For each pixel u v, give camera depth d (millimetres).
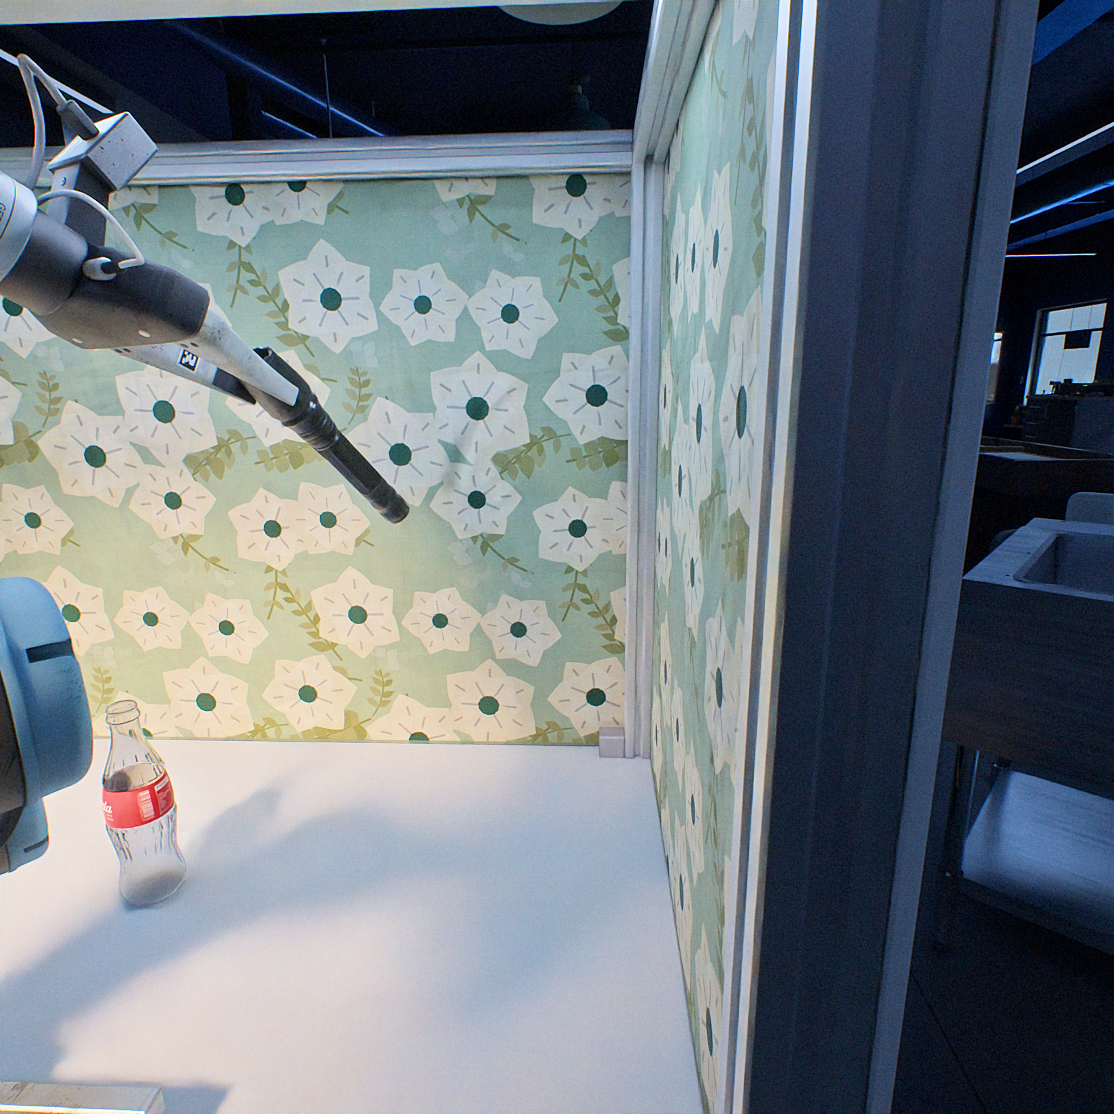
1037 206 7027
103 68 2875
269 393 499
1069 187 6486
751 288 297
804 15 124
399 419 761
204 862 646
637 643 786
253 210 717
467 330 735
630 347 704
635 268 685
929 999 1395
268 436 773
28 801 220
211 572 815
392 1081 441
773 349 148
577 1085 437
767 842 155
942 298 126
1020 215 7349
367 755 829
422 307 732
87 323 411
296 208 714
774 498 144
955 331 127
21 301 381
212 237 725
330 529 796
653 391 712
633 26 4272
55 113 3230
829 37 117
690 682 481
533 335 733
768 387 150
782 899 158
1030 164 5166
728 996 192
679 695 542
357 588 811
